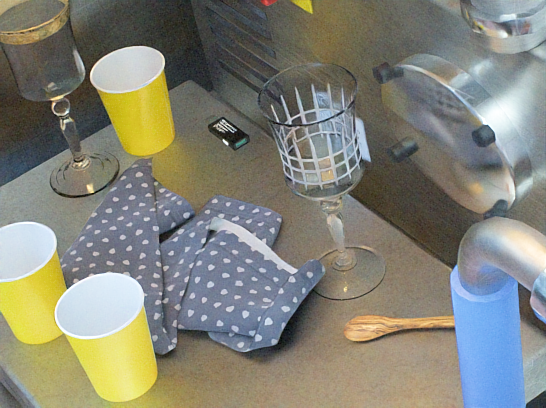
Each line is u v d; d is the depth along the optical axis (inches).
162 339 54.52
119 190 61.21
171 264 57.52
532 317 55.42
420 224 59.17
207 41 67.52
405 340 53.14
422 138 53.01
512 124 49.56
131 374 52.63
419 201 58.20
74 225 61.21
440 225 57.77
